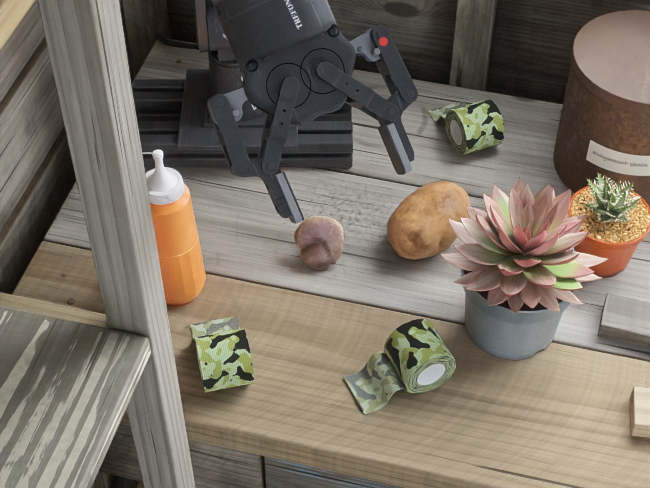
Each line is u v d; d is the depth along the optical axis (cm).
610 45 129.5
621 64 127.3
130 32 157.9
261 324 124.4
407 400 118.0
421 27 151.6
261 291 127.4
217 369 115.0
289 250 131.4
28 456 81.0
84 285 127.9
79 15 66.8
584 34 130.8
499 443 114.6
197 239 121.5
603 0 141.2
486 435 115.2
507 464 113.0
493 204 114.4
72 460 80.8
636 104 123.5
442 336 123.4
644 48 129.2
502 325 116.9
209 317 125.0
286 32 79.5
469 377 119.9
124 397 84.9
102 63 69.3
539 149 142.5
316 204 136.2
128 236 80.3
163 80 144.4
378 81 150.9
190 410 117.1
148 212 82.4
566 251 113.1
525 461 113.3
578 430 115.6
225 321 124.4
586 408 117.4
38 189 140.1
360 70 158.8
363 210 135.6
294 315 125.2
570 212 126.1
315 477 123.5
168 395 95.9
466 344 122.7
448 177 139.2
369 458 113.5
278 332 123.7
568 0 142.5
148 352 88.5
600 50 128.9
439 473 112.4
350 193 137.4
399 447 114.3
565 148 135.5
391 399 118.1
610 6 141.6
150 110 144.1
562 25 145.6
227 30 81.6
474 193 137.6
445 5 147.8
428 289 127.7
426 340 116.1
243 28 80.2
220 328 123.9
